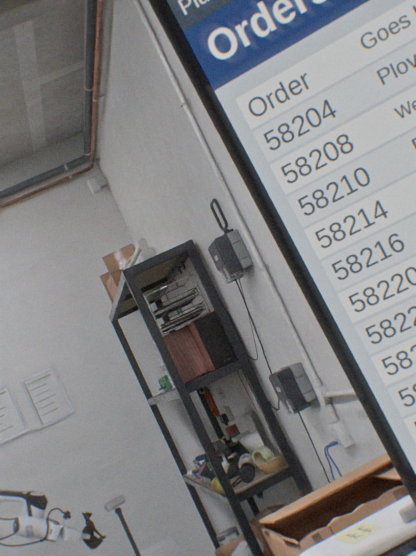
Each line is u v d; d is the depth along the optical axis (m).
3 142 5.610
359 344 0.563
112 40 4.041
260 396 4.084
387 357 0.561
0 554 5.703
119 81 4.280
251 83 0.544
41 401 5.862
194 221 4.043
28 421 5.839
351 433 3.126
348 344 0.565
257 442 4.529
